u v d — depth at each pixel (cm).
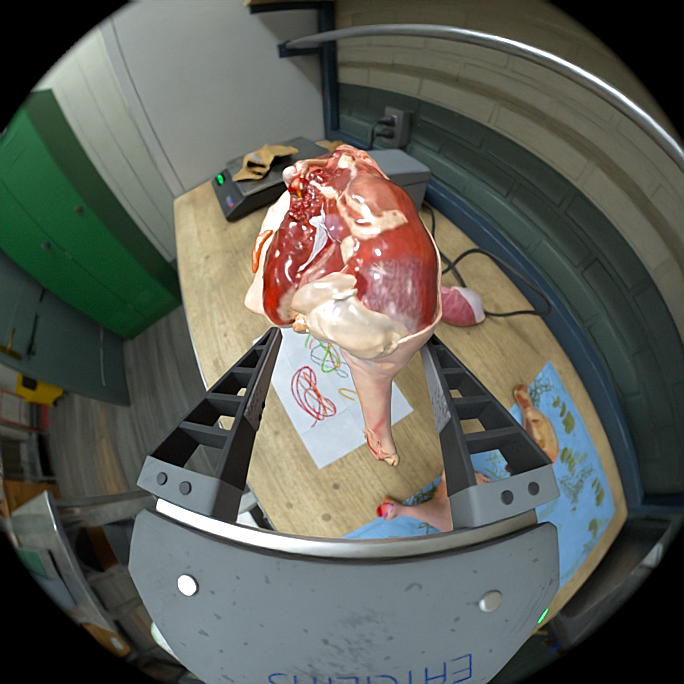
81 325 93.7
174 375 126.6
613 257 19.8
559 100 12.3
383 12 17.6
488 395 7.2
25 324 42.4
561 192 23.9
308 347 37.2
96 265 78.6
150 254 118.5
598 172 14.9
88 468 91.6
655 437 13.5
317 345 37.3
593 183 17.0
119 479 93.4
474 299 33.5
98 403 115.5
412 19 16.3
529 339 36.6
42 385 85.6
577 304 31.4
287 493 28.0
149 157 79.5
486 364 35.1
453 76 24.3
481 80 20.8
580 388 31.5
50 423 100.6
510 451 6.2
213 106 42.9
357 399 33.6
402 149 52.6
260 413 8.5
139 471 98.4
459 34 9.2
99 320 102.7
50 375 54.7
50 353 59.2
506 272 42.8
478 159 35.7
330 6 20.2
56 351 64.6
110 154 59.7
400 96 38.8
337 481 28.8
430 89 31.1
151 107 30.6
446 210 49.3
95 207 60.4
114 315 110.1
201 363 36.4
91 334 101.5
